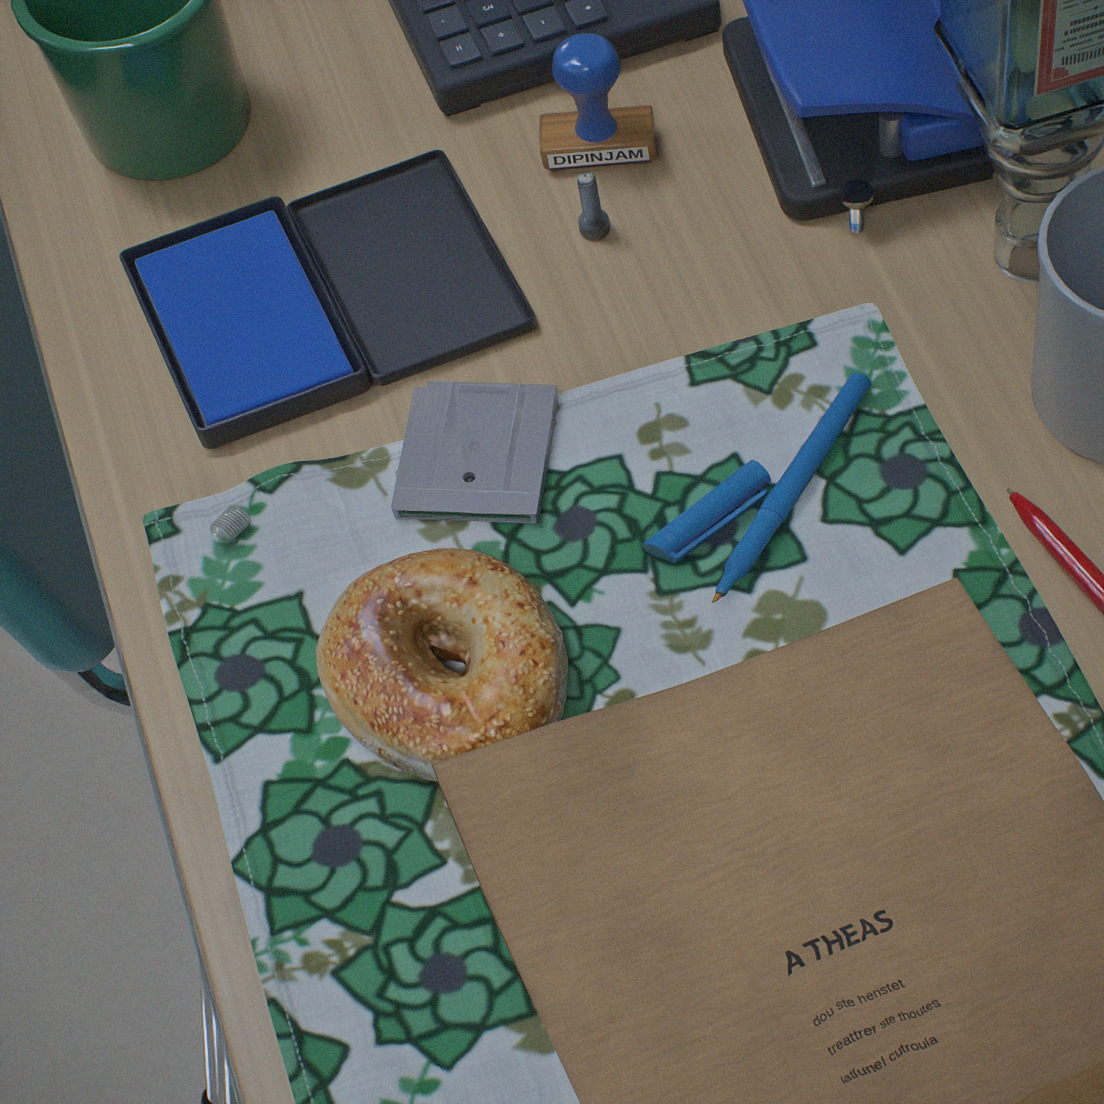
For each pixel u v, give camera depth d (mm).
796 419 990
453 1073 856
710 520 958
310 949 886
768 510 955
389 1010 871
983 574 942
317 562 974
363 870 902
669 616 945
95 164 1106
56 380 1042
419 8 1107
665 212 1056
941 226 1036
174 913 1724
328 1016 872
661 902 875
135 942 1715
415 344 1028
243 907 899
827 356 1005
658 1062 846
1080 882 865
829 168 1039
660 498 976
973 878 869
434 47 1093
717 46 1105
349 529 983
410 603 923
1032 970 849
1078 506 954
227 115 1083
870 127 1049
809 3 1020
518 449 986
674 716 914
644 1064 846
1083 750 896
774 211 1050
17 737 1815
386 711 906
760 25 1010
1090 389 924
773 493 960
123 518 1000
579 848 885
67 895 1740
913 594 935
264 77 1124
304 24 1140
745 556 945
